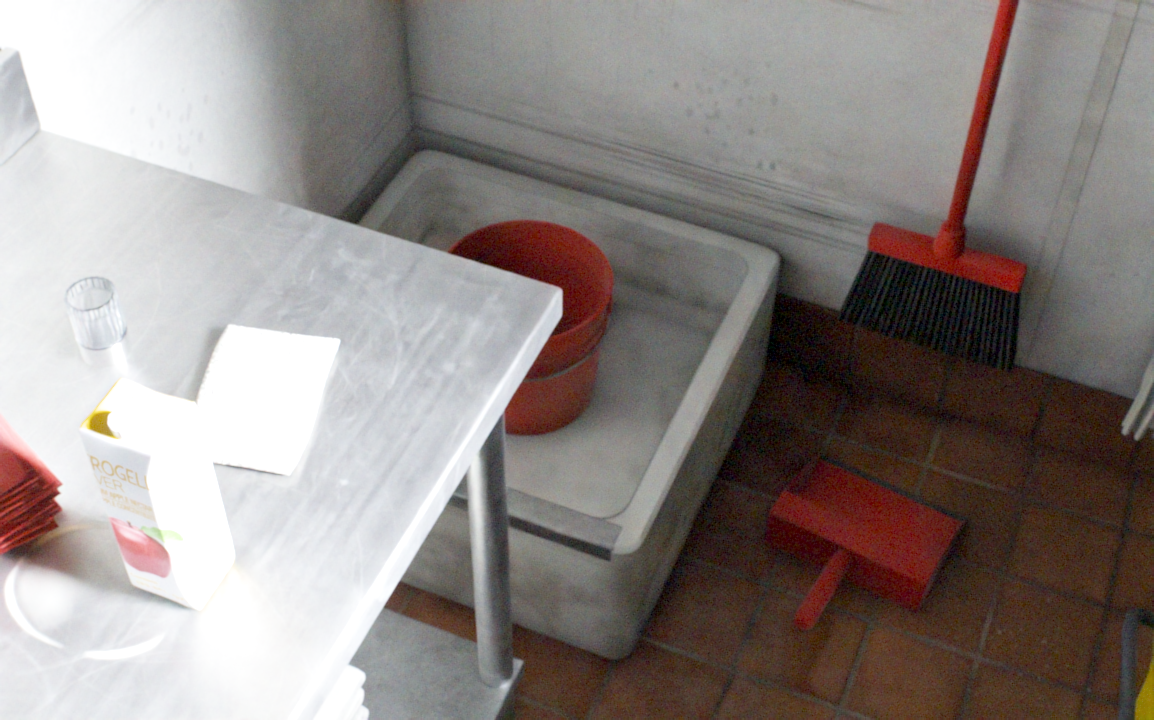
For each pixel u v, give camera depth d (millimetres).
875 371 2506
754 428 2482
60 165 1549
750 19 2146
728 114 2276
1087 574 2293
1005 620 2235
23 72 1534
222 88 1954
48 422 1313
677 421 2146
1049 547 2327
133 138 1801
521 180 2497
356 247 1471
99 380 1347
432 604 2238
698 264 2435
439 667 1872
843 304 2331
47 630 1168
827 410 2512
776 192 2341
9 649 1155
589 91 2352
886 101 2148
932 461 2441
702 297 2482
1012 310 2209
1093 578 2288
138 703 1126
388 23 2346
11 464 1184
